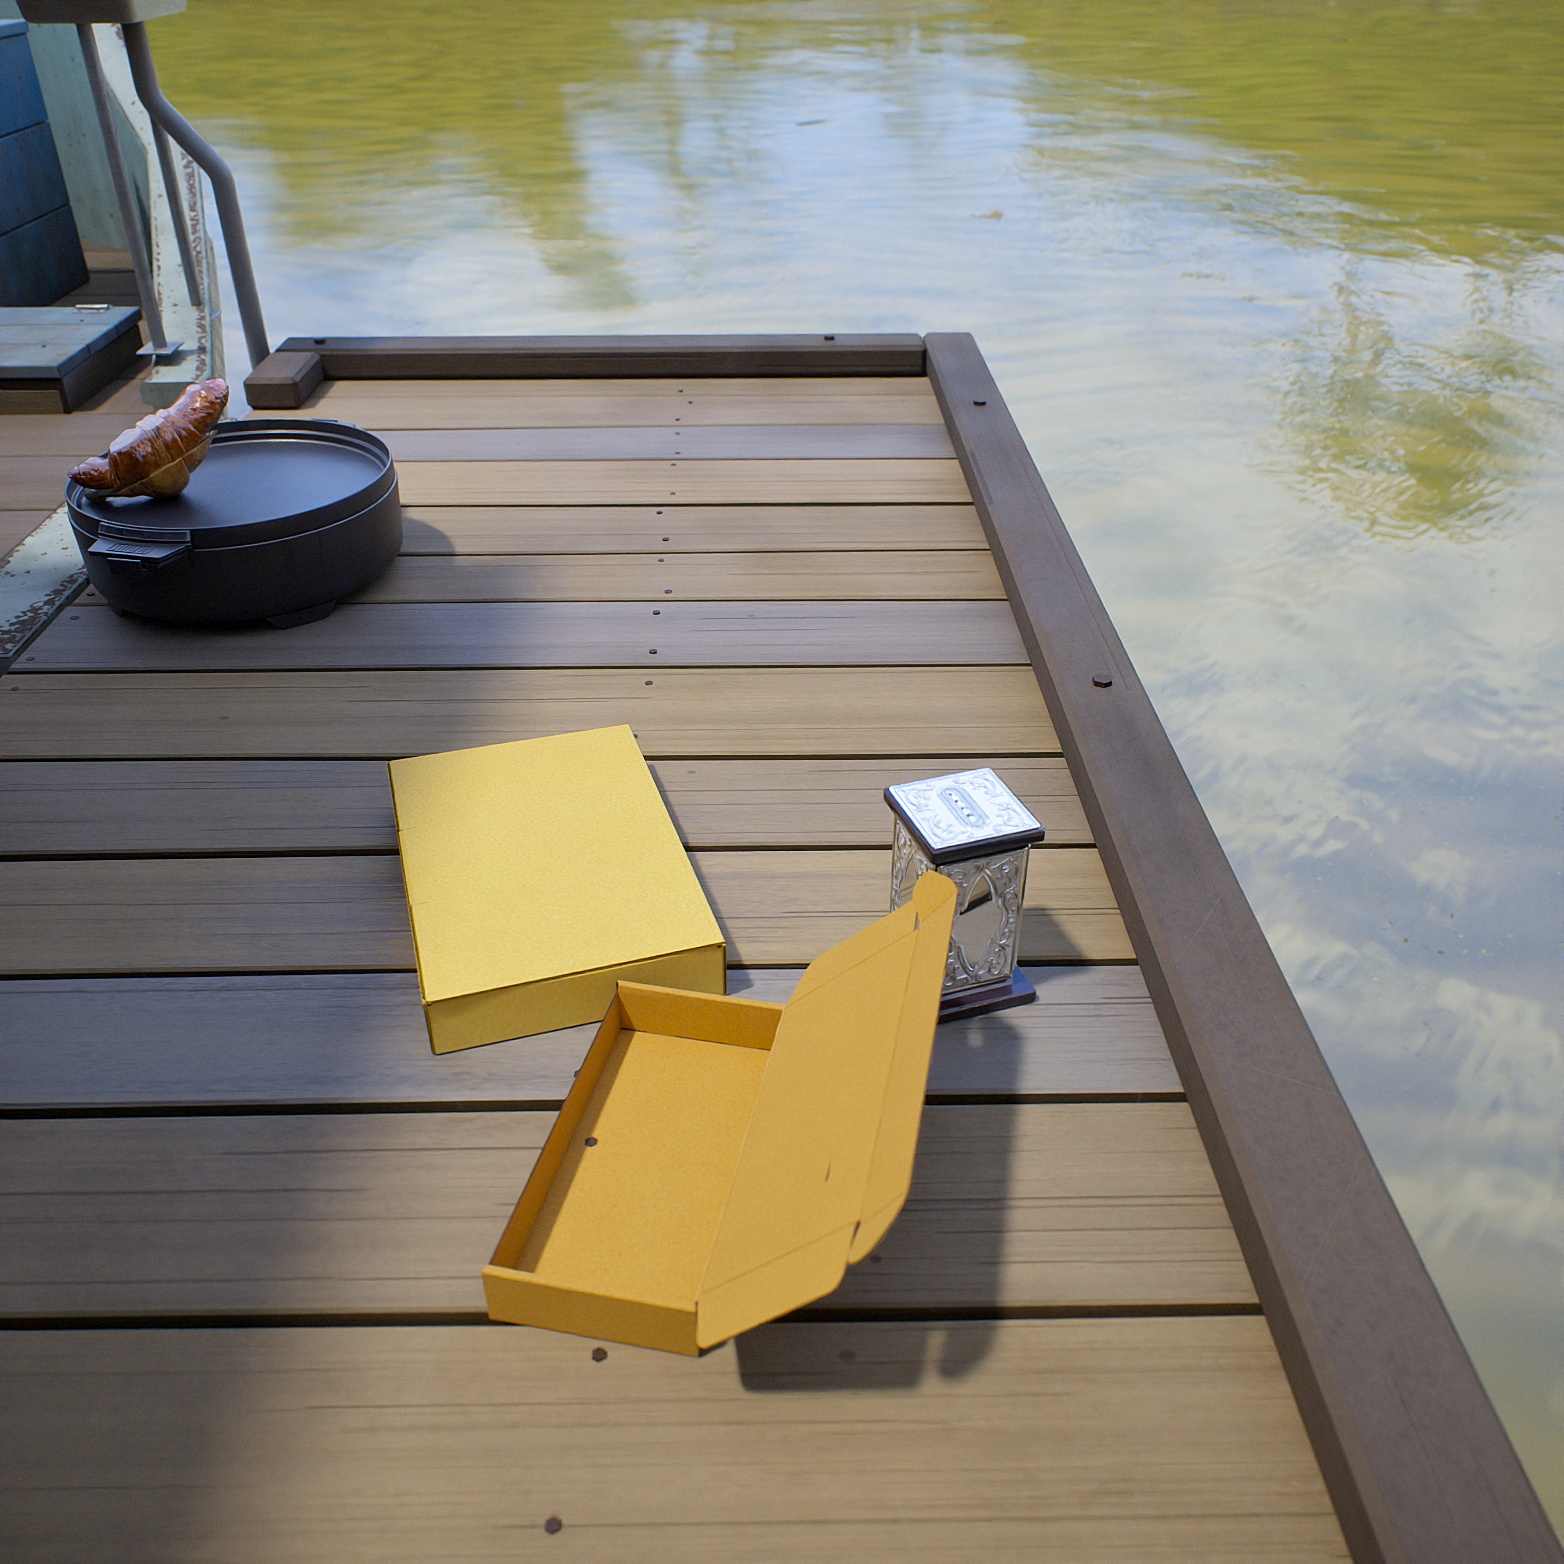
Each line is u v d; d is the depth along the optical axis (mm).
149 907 1072
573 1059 931
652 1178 844
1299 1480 686
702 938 960
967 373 2050
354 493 1452
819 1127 762
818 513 1734
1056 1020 962
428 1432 708
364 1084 912
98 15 1829
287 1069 924
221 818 1170
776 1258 697
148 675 1382
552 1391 727
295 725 1299
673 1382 731
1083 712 1216
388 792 1203
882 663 1404
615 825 1075
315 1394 726
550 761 1153
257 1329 759
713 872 1108
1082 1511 673
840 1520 670
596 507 1753
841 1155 723
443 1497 680
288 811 1178
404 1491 682
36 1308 769
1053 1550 657
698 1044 941
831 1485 684
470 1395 725
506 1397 724
